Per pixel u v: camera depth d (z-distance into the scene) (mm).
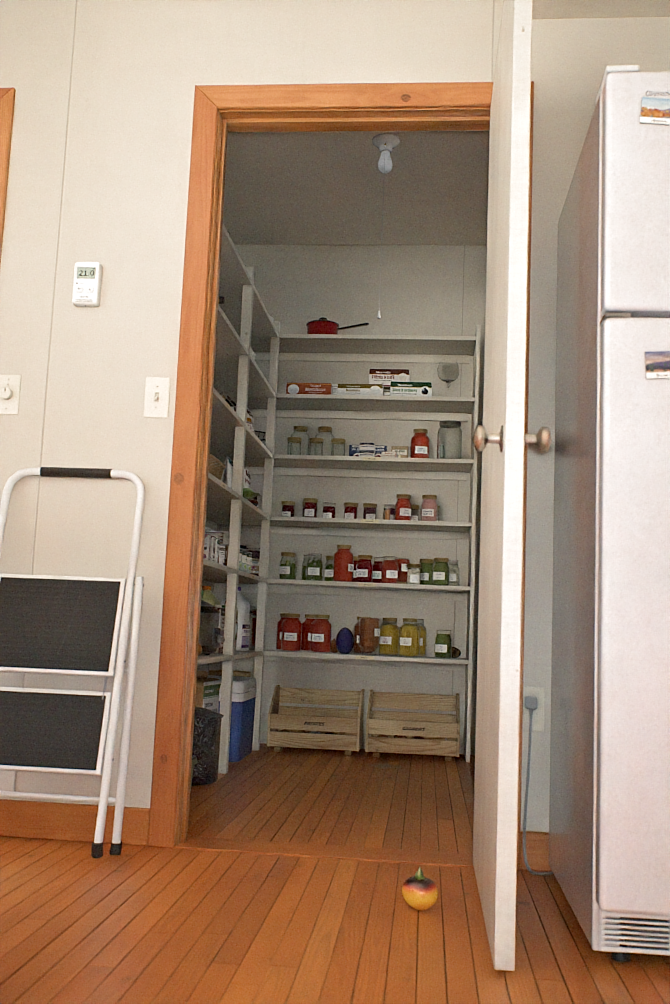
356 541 4980
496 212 2316
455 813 3236
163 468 2723
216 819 2978
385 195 4568
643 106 1908
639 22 2755
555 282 2685
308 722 4600
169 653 2641
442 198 4574
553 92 2753
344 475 5008
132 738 2638
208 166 2805
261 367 5140
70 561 2715
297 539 5010
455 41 2800
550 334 2669
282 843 2674
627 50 2749
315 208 4742
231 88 2829
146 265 2802
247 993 1592
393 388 4848
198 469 2714
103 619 2587
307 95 2804
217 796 3366
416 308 5102
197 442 2710
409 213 4755
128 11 2907
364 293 5138
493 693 1937
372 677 4888
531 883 2370
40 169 2870
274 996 1584
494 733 1878
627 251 1880
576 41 2766
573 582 2168
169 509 2691
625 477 1827
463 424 5004
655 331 1855
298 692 4878
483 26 2797
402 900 2175
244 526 5023
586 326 2092
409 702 4822
